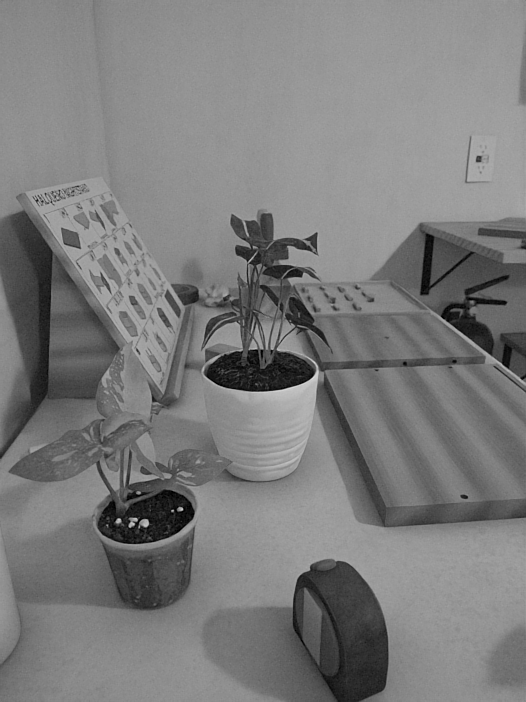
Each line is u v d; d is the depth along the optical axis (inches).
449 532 18.64
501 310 60.04
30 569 17.13
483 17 49.55
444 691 13.04
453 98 51.91
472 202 55.59
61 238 25.60
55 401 28.91
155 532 15.24
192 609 15.60
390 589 16.23
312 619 13.05
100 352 28.46
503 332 61.00
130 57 48.68
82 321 27.80
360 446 22.54
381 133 52.59
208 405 21.13
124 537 15.10
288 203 54.31
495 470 20.69
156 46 48.53
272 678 13.47
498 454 21.77
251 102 50.78
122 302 29.43
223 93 50.33
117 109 50.13
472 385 28.22
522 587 16.17
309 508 20.04
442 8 49.06
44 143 33.33
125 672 13.65
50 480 12.46
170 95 50.05
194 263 55.74
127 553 14.46
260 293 41.68
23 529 18.99
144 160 51.89
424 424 24.27
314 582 13.13
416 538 18.38
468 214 56.00
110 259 31.31
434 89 51.50
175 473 16.32
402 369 30.39
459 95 51.85
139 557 14.50
